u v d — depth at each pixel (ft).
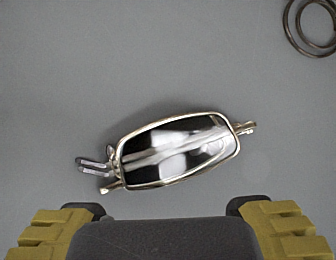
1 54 0.722
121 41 0.775
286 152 0.860
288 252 0.414
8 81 0.725
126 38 0.777
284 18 0.853
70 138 0.752
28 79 0.733
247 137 0.838
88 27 0.760
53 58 0.744
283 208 0.490
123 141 0.742
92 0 0.761
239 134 0.826
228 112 0.827
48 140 0.742
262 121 0.846
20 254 0.427
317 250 0.414
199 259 0.191
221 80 0.824
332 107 0.888
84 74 0.758
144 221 0.223
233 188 0.830
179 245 0.202
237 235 0.208
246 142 0.837
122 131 0.775
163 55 0.795
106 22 0.768
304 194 0.871
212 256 0.193
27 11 0.732
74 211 0.508
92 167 0.762
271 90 0.851
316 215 0.878
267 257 0.416
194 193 0.810
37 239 0.454
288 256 0.411
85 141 0.758
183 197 0.804
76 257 0.197
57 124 0.746
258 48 0.844
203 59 0.815
